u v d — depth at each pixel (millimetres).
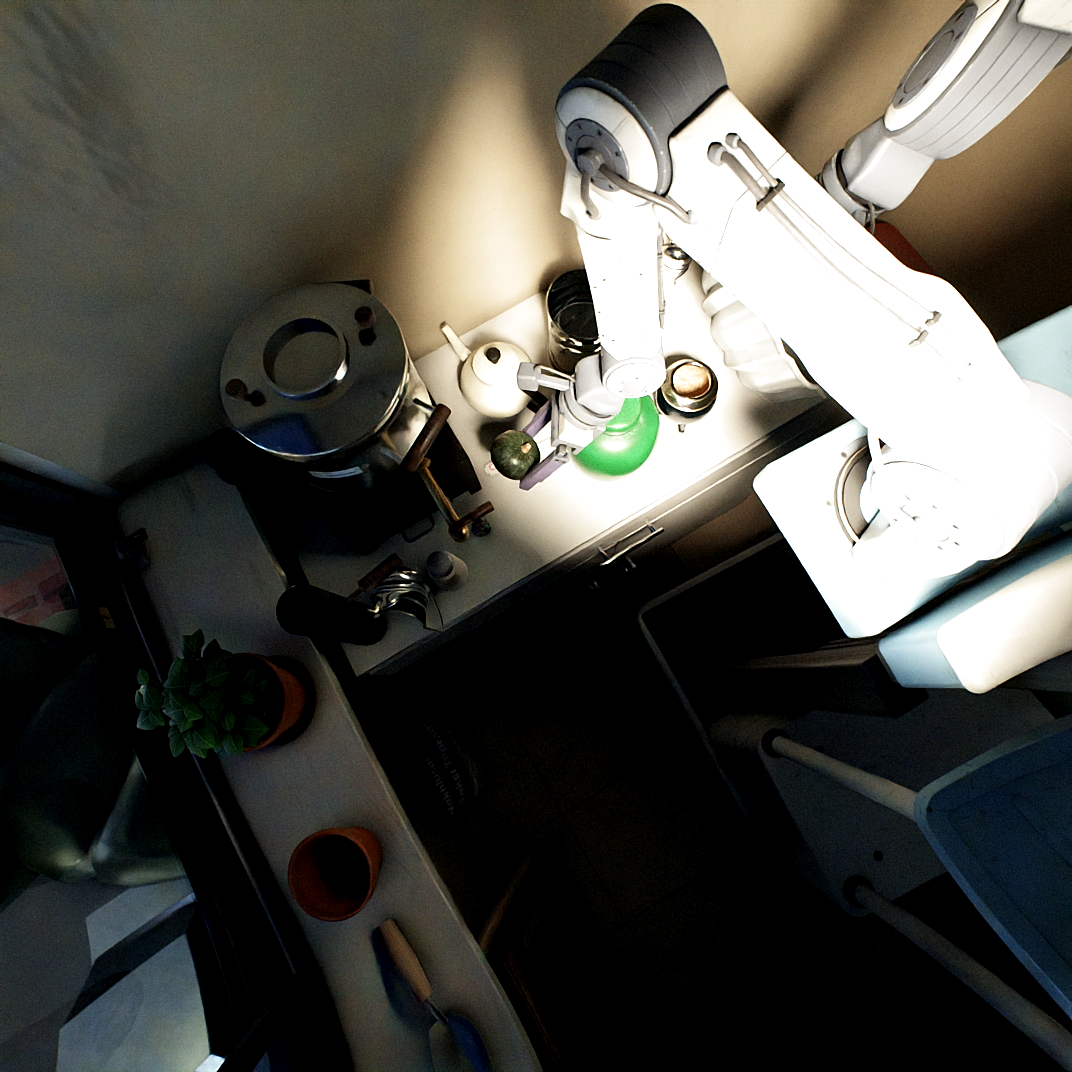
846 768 830
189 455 973
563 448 762
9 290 596
